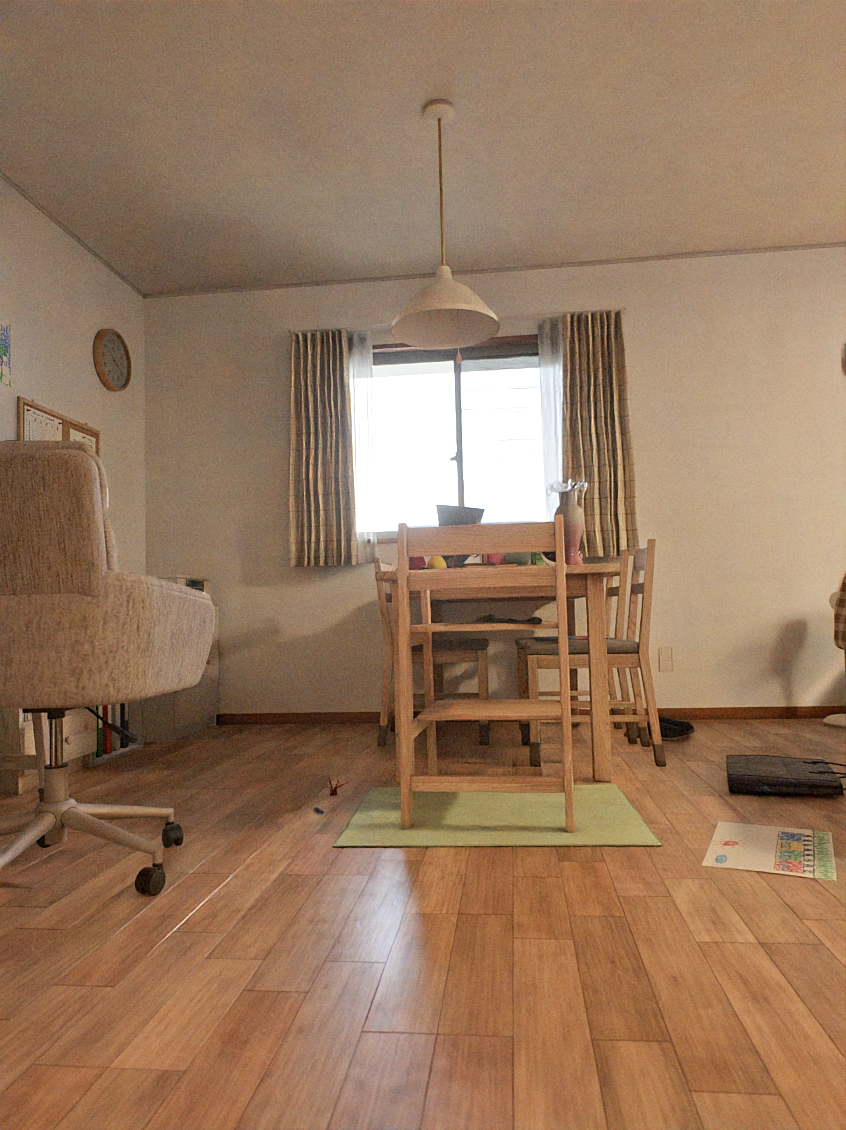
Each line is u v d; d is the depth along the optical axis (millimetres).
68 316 3570
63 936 1408
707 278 3990
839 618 3154
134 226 3576
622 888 1574
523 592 2620
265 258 3931
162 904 1553
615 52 2538
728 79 2683
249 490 4200
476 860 1775
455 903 1517
